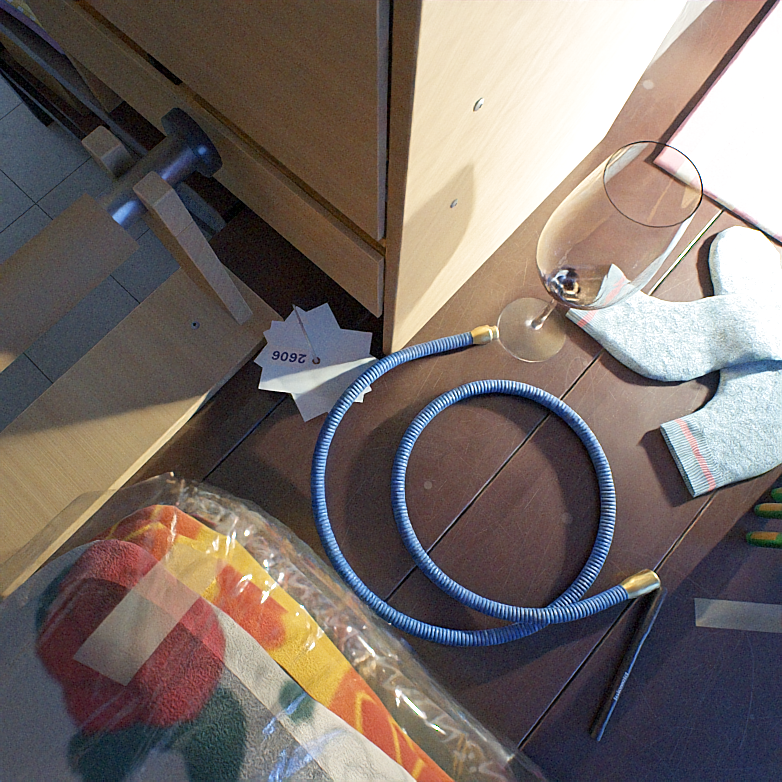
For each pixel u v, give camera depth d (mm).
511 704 420
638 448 468
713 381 481
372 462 467
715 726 415
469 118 227
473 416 476
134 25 293
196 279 440
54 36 445
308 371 466
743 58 559
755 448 457
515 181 375
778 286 494
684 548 447
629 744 413
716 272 498
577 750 412
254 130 284
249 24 204
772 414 464
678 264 509
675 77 560
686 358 477
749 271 497
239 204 536
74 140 1393
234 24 213
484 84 214
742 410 466
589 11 249
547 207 525
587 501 457
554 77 278
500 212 409
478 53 191
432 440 471
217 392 484
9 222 1338
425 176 235
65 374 472
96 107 561
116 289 1291
